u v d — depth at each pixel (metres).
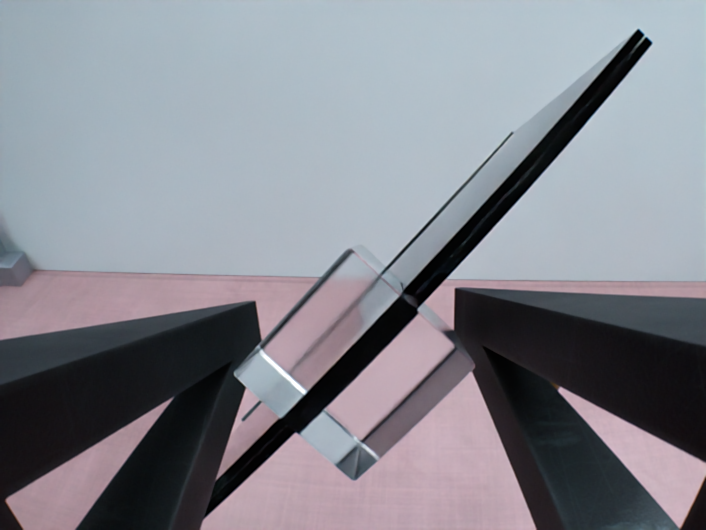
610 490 0.059
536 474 0.065
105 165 0.506
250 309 0.100
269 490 0.371
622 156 0.445
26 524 0.332
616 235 0.503
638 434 0.381
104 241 0.575
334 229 0.534
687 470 0.343
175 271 0.594
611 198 0.476
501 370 0.082
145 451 0.071
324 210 0.520
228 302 0.552
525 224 0.507
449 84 0.423
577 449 0.066
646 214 0.482
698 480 0.333
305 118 0.457
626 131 0.428
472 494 0.358
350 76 0.428
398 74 0.422
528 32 0.385
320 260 0.563
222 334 0.084
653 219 0.484
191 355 0.071
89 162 0.505
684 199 0.464
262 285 0.573
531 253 0.529
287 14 0.396
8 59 0.428
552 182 0.473
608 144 0.439
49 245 0.589
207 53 0.422
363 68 0.422
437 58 0.410
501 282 0.554
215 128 0.470
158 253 0.579
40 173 0.518
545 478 0.063
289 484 0.375
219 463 0.079
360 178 0.493
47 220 0.563
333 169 0.489
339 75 0.428
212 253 0.571
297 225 0.535
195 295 0.564
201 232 0.553
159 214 0.542
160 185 0.517
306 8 0.392
